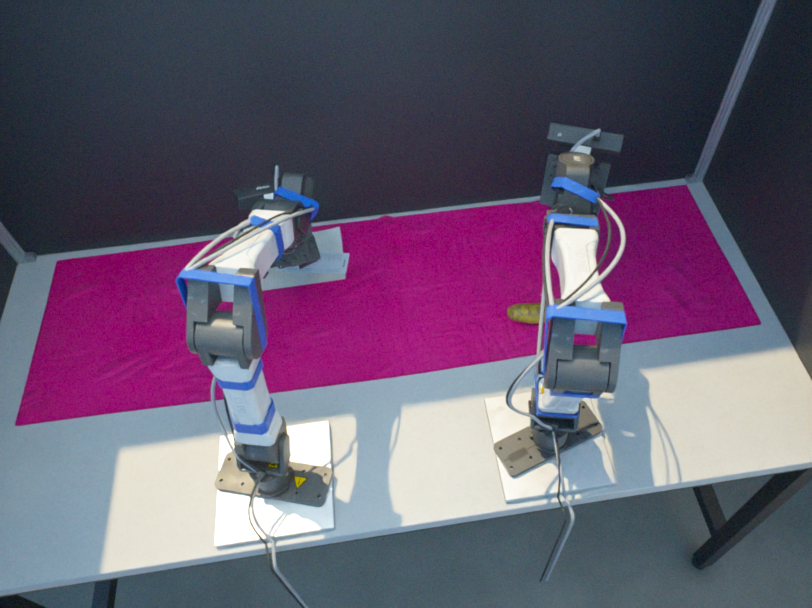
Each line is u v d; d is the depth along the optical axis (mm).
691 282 1440
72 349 1357
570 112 1414
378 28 1193
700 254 1487
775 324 1373
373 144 1402
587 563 1866
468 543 1903
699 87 1413
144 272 1476
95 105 1230
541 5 1206
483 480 1181
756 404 1264
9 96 1190
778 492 1375
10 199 1373
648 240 1514
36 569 1099
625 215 1561
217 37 1161
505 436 1218
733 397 1273
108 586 1630
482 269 1469
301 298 1427
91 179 1363
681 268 1464
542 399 1075
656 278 1448
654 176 1612
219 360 922
